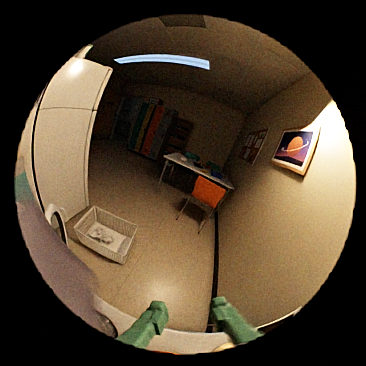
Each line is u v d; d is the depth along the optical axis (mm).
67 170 690
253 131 1956
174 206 2050
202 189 1491
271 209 796
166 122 3178
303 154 558
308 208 419
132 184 2098
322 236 240
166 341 62
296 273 278
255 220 956
